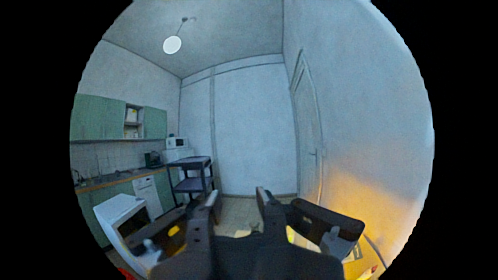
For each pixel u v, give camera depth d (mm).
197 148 2615
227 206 2050
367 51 185
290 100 2173
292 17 783
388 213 137
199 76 2575
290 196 2217
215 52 1964
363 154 402
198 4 615
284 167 2240
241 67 2319
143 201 538
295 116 2088
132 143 1309
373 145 320
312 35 613
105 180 548
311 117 1278
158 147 1992
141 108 1385
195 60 2068
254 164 2356
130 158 1237
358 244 193
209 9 791
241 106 2372
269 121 2272
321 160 1007
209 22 1083
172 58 1703
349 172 536
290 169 2217
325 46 519
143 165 1534
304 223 68
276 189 2282
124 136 1043
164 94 2125
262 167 2326
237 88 2378
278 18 1105
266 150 2301
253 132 2340
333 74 573
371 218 240
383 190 217
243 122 2374
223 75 2437
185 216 63
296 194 2192
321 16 335
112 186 546
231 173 2460
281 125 2228
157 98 1919
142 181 1101
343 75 463
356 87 380
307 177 1564
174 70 2169
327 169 888
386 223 122
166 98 2211
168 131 2343
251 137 2351
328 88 706
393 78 110
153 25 586
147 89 1578
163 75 1966
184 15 737
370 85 268
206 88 2532
